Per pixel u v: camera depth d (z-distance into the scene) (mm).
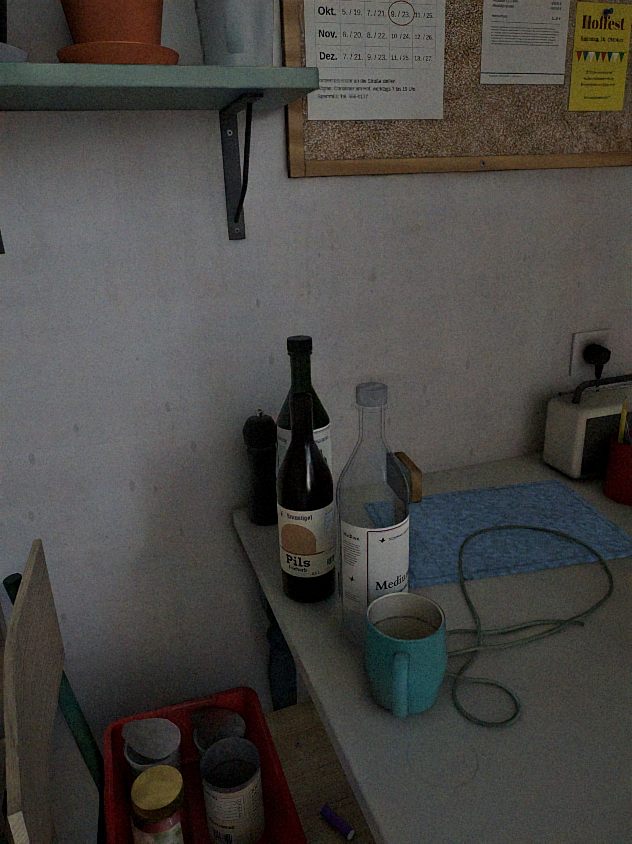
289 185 904
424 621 641
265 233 914
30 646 673
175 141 840
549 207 1047
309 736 953
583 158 1021
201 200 873
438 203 983
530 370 1136
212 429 981
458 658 674
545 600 762
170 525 1008
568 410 1041
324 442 837
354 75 873
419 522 945
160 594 1041
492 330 1085
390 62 883
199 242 889
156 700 1102
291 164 880
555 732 578
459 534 908
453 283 1034
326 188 922
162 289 893
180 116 833
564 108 988
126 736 816
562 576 807
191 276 900
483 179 995
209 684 1127
